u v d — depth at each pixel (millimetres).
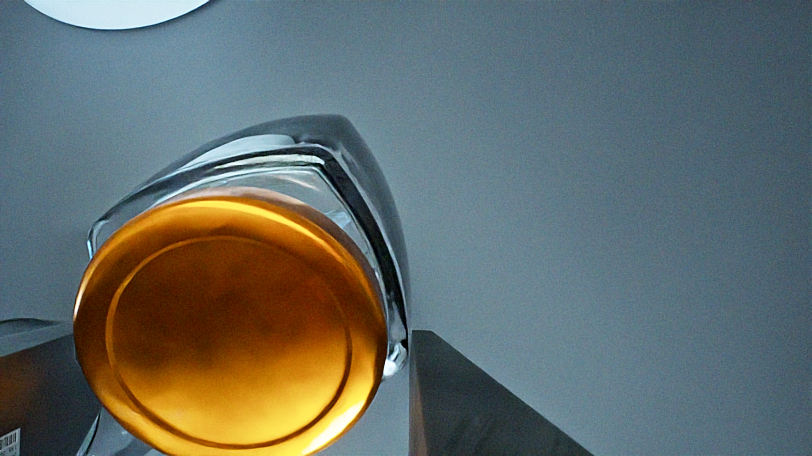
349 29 372
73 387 103
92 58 357
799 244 345
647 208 347
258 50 364
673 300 331
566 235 339
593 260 335
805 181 358
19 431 88
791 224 349
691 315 329
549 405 310
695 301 331
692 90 373
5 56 354
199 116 349
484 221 339
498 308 324
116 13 341
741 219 348
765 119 369
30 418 91
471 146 352
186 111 349
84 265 319
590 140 358
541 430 64
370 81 362
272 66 361
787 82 379
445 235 335
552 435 62
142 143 342
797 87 378
